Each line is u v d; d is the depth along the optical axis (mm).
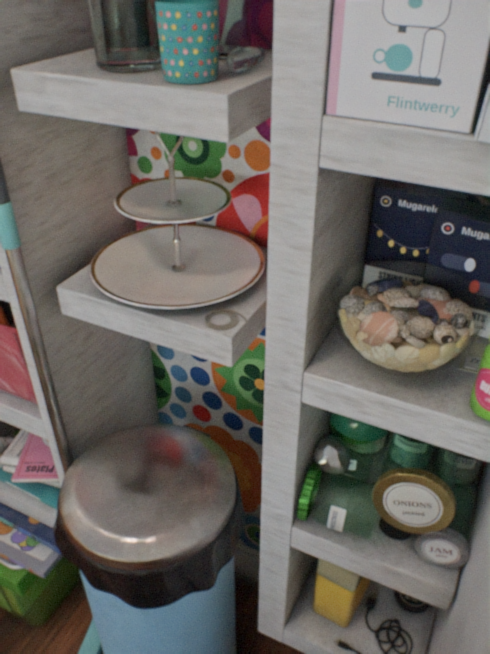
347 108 532
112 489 940
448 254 745
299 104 546
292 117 556
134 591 892
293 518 897
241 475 1349
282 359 725
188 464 986
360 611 1106
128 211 810
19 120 780
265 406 783
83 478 969
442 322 672
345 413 726
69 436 1072
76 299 875
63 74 675
